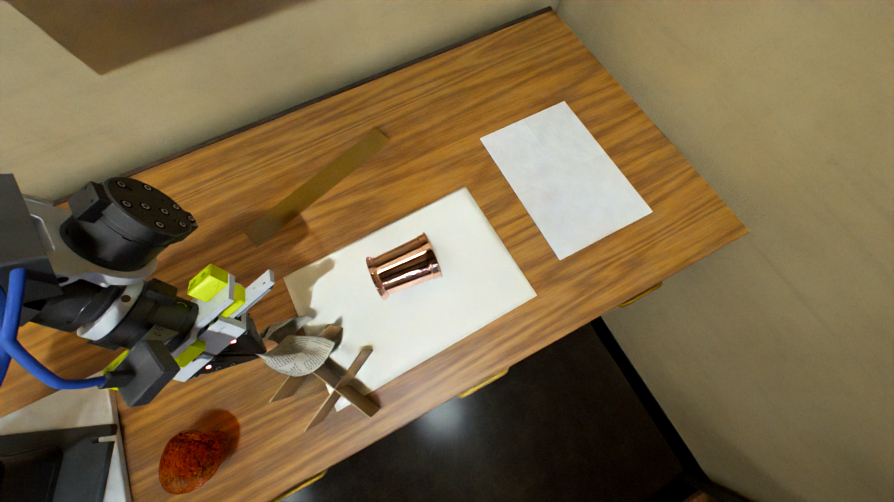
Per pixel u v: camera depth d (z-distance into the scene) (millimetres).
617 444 1255
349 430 485
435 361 515
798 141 502
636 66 692
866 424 592
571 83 693
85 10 434
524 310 539
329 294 552
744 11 492
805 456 738
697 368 933
